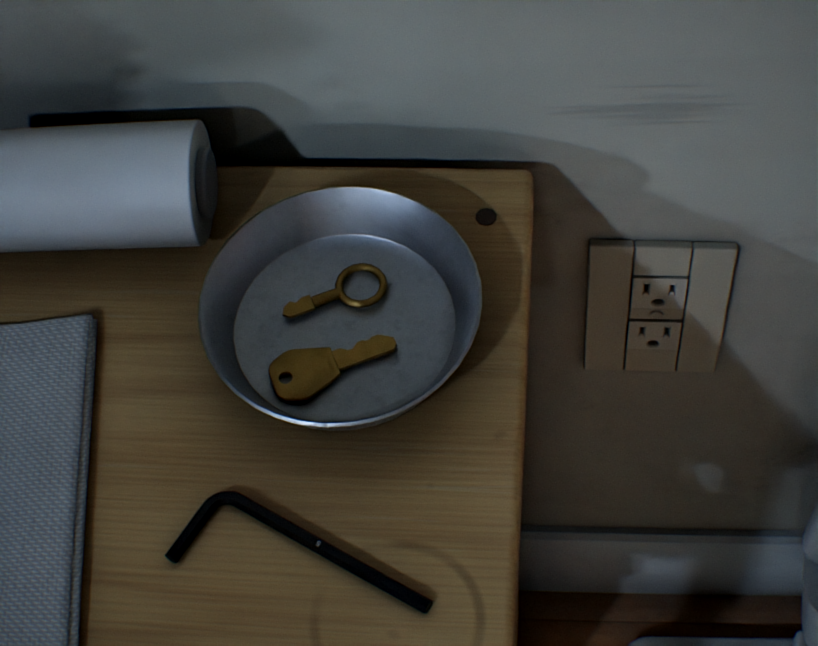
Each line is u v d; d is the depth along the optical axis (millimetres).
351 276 631
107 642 558
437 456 588
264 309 626
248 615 560
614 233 719
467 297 605
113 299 638
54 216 617
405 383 603
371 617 556
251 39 624
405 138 672
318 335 618
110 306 637
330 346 614
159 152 612
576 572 1031
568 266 746
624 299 757
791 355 798
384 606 558
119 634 559
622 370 825
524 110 649
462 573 562
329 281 631
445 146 674
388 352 609
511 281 628
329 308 624
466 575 562
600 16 596
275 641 553
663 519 979
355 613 557
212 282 612
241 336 619
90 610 565
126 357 623
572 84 632
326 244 639
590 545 996
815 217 695
